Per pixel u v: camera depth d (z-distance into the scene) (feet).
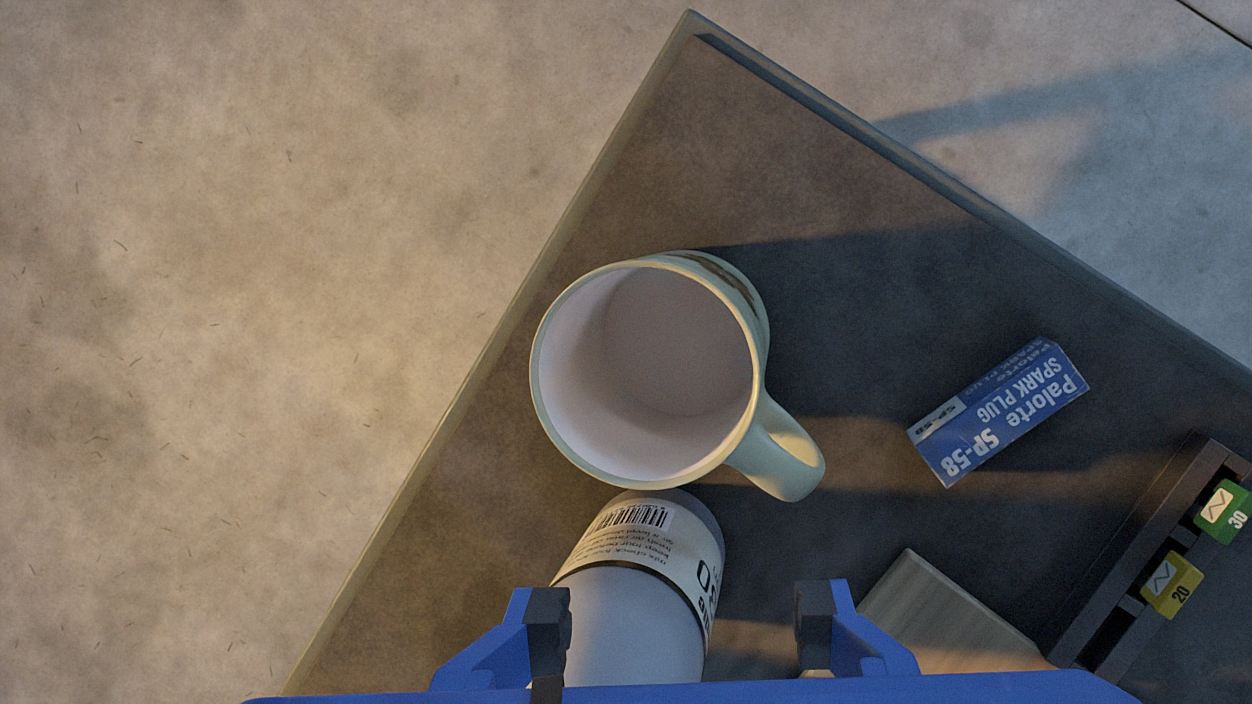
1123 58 3.866
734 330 1.451
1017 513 1.471
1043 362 1.336
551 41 4.010
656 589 1.100
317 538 4.375
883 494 1.481
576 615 1.029
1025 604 1.489
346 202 4.159
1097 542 1.469
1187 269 3.958
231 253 4.224
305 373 4.274
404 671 1.575
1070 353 1.434
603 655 0.982
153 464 4.382
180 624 4.479
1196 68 3.853
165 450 4.368
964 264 1.427
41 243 4.278
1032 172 3.948
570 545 1.527
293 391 4.289
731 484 1.495
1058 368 1.336
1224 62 3.843
